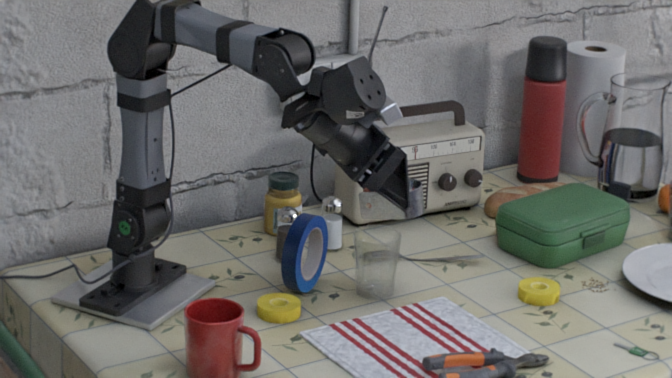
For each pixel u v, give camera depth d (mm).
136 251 2349
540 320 2354
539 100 2807
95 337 2255
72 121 2490
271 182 2589
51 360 2304
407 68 2814
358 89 2021
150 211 2312
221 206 2697
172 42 2166
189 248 2559
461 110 2711
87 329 2277
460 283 2468
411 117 2856
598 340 2297
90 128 2512
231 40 2107
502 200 2707
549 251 2508
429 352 2239
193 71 2580
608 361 2236
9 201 2476
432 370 2188
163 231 2344
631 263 2511
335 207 2539
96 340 2246
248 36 2093
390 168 2115
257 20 2613
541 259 2521
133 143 2257
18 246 2511
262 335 2280
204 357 2116
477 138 2692
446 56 2853
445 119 2900
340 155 2114
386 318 2336
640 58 3120
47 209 2517
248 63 2102
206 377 2127
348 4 2701
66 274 2449
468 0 2838
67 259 2502
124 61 2214
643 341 2297
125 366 2177
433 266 2524
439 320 2335
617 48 2895
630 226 2704
